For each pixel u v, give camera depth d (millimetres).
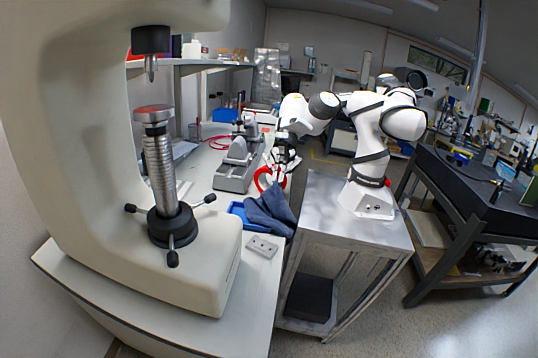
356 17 2737
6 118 211
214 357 313
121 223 365
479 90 2659
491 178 982
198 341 336
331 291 1070
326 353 945
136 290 410
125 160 386
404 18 2030
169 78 1068
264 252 537
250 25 2399
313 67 3246
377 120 520
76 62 207
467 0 822
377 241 552
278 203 610
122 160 376
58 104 205
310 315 961
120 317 344
